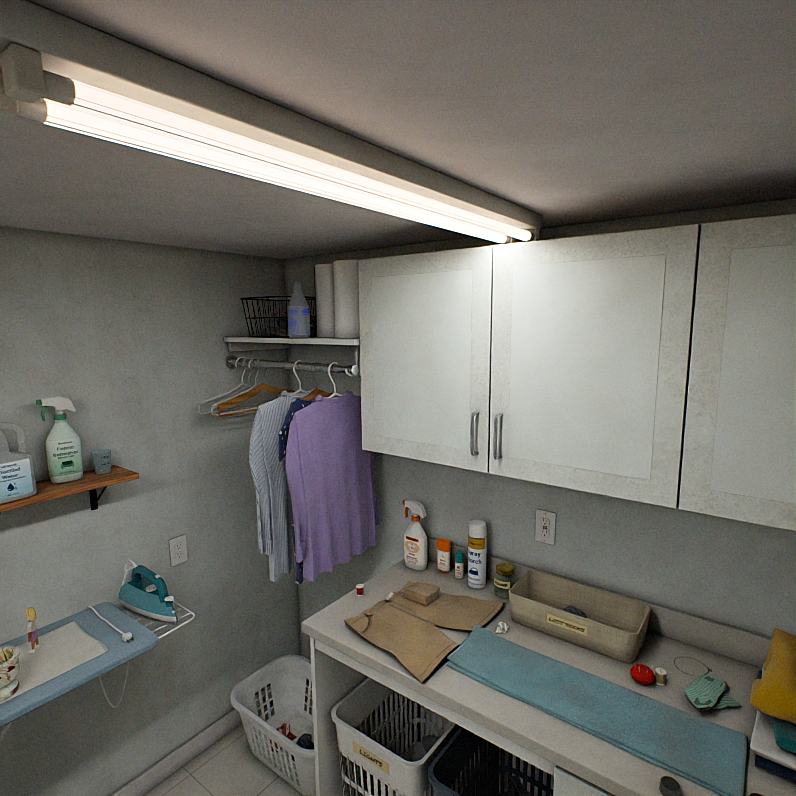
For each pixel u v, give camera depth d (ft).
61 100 1.648
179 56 1.849
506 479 6.000
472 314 4.782
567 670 4.563
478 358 4.804
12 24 1.493
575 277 4.169
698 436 3.784
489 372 4.759
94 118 1.916
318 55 1.851
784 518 3.531
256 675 7.677
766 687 3.751
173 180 3.446
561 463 4.445
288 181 2.667
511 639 5.067
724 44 1.799
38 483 5.376
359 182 2.747
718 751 3.695
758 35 1.744
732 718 4.041
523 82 2.073
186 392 6.723
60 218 4.644
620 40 1.768
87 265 5.652
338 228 5.252
